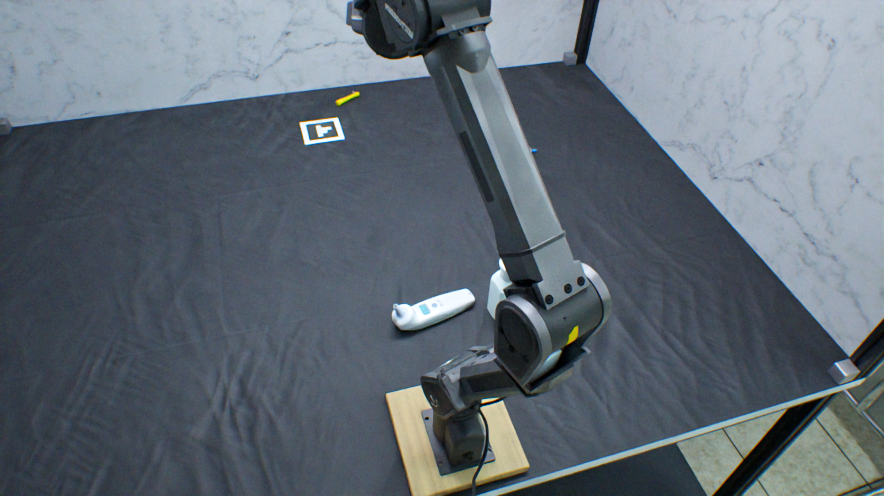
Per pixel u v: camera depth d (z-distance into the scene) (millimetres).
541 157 1354
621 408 916
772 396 942
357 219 1183
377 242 1141
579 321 505
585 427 891
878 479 1745
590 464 861
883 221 899
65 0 1204
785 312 1065
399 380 933
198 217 1167
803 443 1816
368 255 1116
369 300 1041
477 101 475
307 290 1051
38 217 1146
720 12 1144
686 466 1508
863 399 1782
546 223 494
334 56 1465
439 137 1390
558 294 494
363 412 891
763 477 1735
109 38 1281
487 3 483
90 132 1344
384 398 909
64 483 795
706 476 1730
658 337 1014
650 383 949
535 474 836
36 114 1344
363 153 1334
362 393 914
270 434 860
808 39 968
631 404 921
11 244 1094
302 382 922
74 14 1227
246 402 893
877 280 926
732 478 1296
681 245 1174
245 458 833
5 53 1237
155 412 874
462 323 1016
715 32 1167
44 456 819
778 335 1028
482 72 479
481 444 794
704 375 964
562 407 912
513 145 486
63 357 931
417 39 466
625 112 1503
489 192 489
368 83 1542
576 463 850
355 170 1291
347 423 878
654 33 1351
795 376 970
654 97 1396
